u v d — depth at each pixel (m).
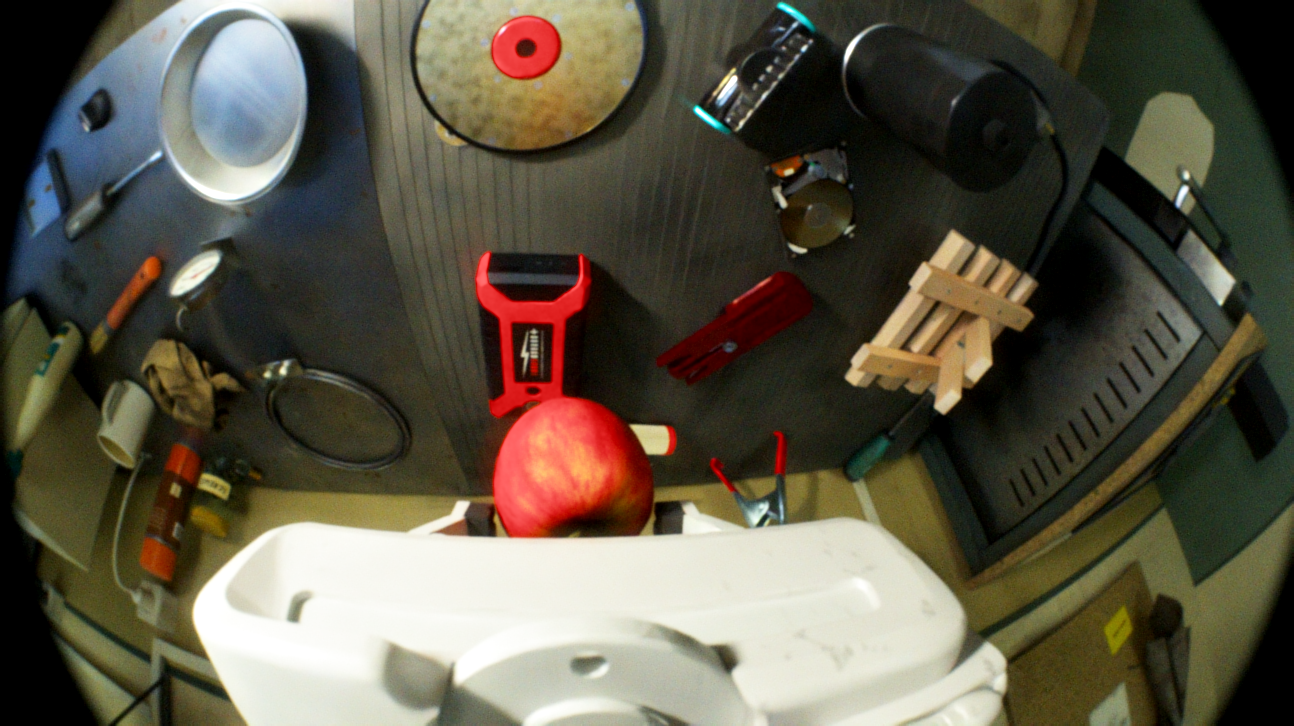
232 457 0.474
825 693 0.071
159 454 0.440
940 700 0.072
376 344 0.386
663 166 0.311
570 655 0.068
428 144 0.265
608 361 0.452
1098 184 0.343
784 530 0.138
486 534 0.158
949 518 0.654
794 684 0.072
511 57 0.228
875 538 0.129
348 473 0.536
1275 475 0.292
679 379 0.488
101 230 0.185
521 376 0.393
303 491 0.566
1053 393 0.499
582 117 0.269
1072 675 0.442
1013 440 0.576
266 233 0.274
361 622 0.080
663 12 0.226
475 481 0.585
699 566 0.117
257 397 0.402
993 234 0.389
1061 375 0.484
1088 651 0.467
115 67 0.095
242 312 0.319
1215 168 0.434
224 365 0.357
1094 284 0.413
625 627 0.072
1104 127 0.280
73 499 0.227
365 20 0.187
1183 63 0.396
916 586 0.100
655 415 0.530
